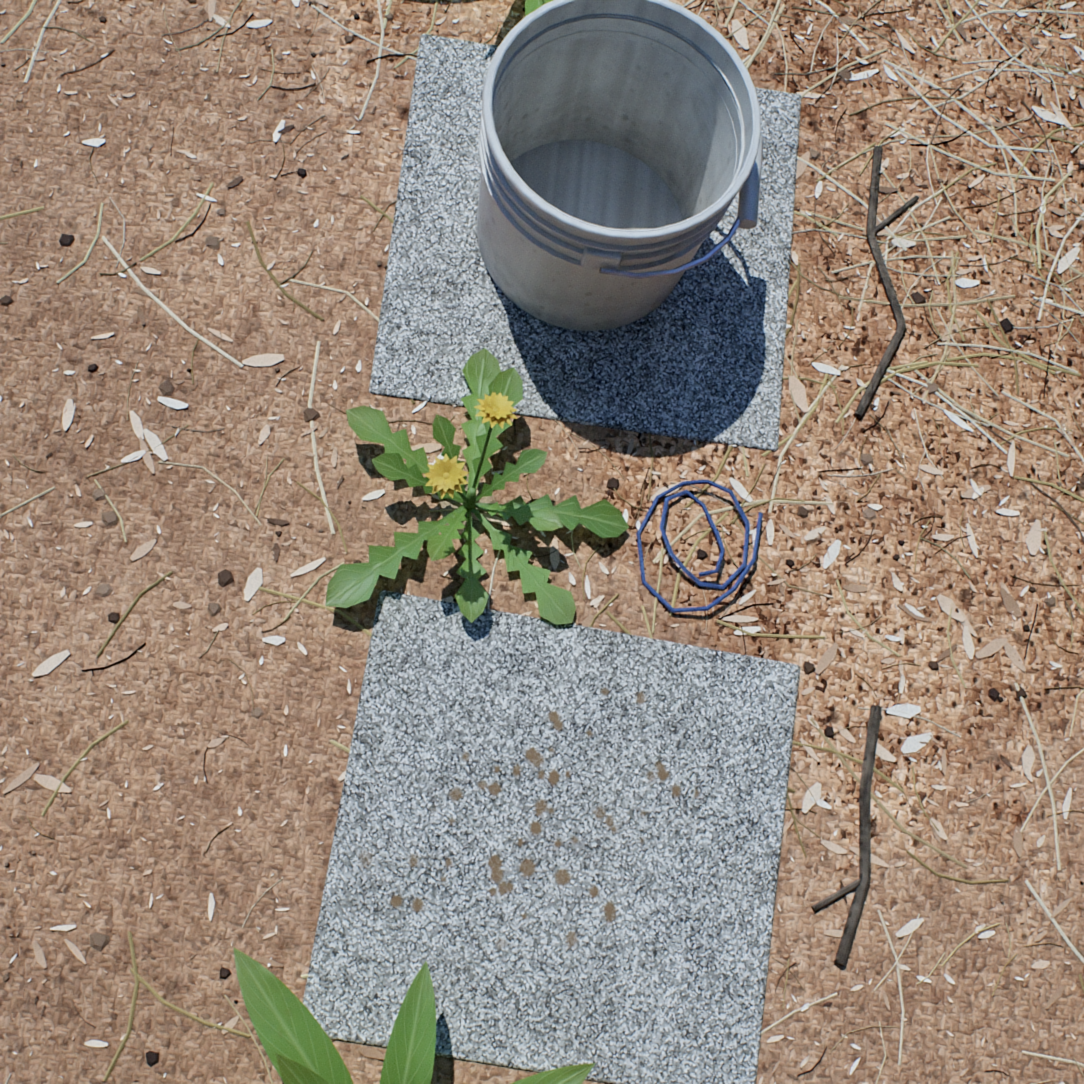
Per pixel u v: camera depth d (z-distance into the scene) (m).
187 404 1.631
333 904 1.515
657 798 1.577
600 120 1.724
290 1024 1.422
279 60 1.751
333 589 1.571
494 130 1.487
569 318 1.671
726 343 1.717
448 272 1.702
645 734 1.592
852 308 1.747
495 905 1.531
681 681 1.611
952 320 1.758
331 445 1.639
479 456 1.639
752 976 1.541
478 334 1.687
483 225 1.651
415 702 1.575
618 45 1.609
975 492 1.706
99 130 1.703
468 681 1.587
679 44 1.579
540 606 1.608
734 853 1.571
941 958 1.568
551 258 1.558
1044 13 1.881
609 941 1.534
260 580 1.593
